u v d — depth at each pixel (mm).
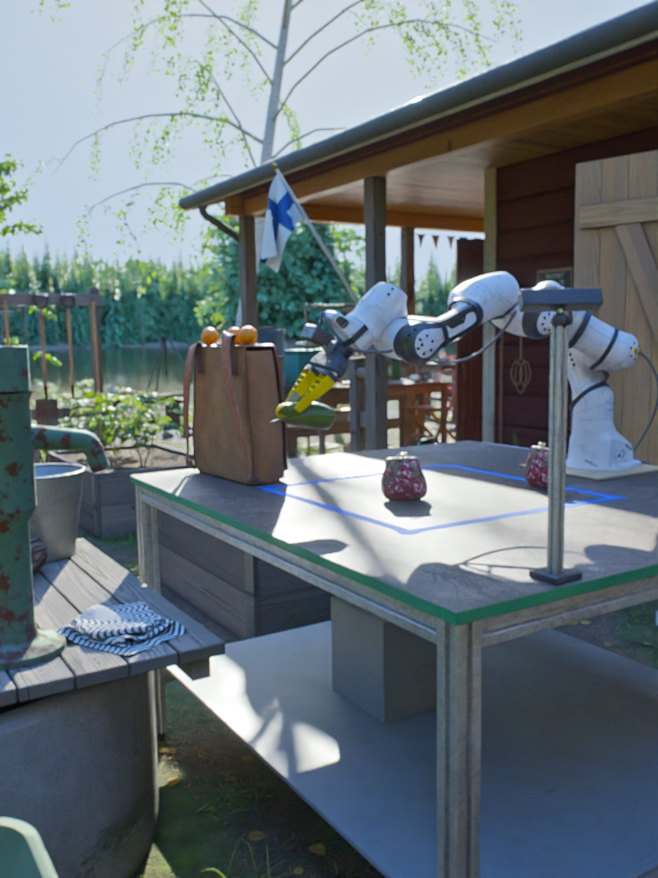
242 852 1933
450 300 2031
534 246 6171
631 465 2355
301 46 12522
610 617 3496
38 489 2336
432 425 11106
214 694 2251
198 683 2324
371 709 2107
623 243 3770
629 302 3797
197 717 2629
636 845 1557
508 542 1558
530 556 1457
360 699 2149
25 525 1669
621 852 1537
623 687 2251
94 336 7457
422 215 8762
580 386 2328
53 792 1628
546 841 1574
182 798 2170
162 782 2254
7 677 1582
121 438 5203
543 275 6103
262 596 3207
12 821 1030
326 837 1985
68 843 1665
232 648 2583
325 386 1853
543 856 1529
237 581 3298
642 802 1699
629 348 2232
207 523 1987
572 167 5805
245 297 7798
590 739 1966
